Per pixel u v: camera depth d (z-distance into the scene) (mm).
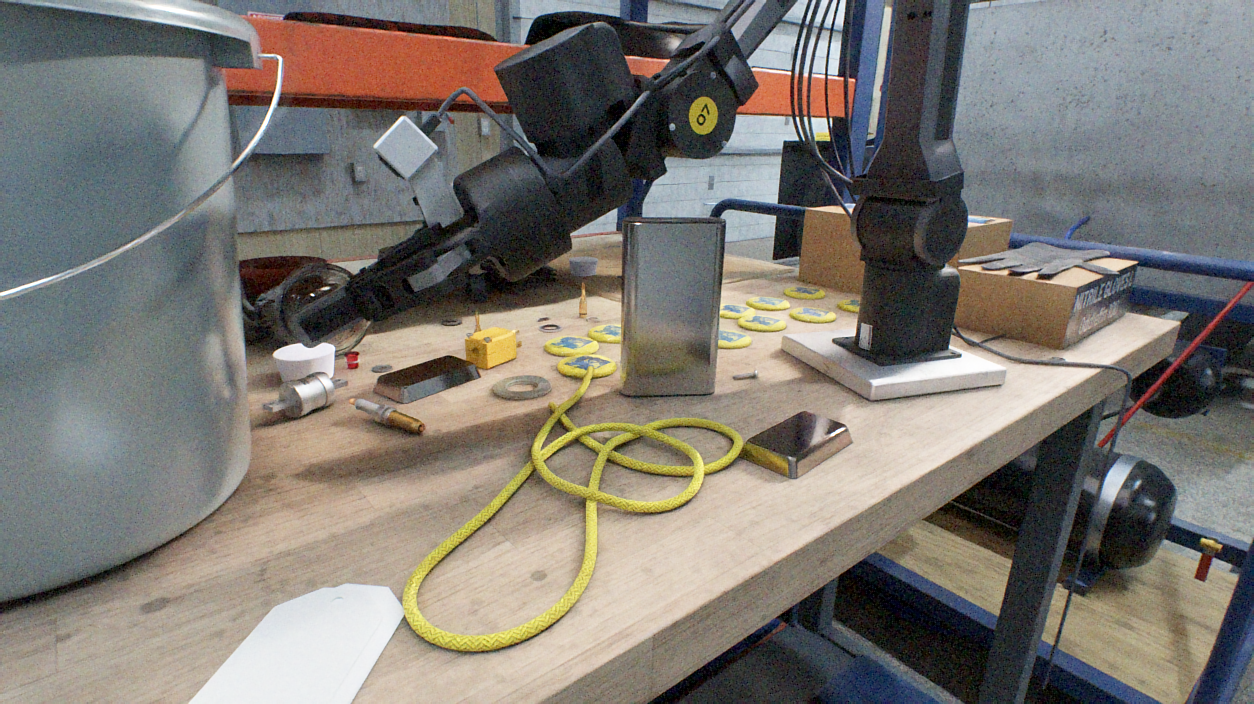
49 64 260
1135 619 1377
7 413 283
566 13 1003
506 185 397
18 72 254
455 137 4839
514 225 398
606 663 292
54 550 312
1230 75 1436
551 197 402
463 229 393
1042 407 581
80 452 307
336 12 4150
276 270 911
